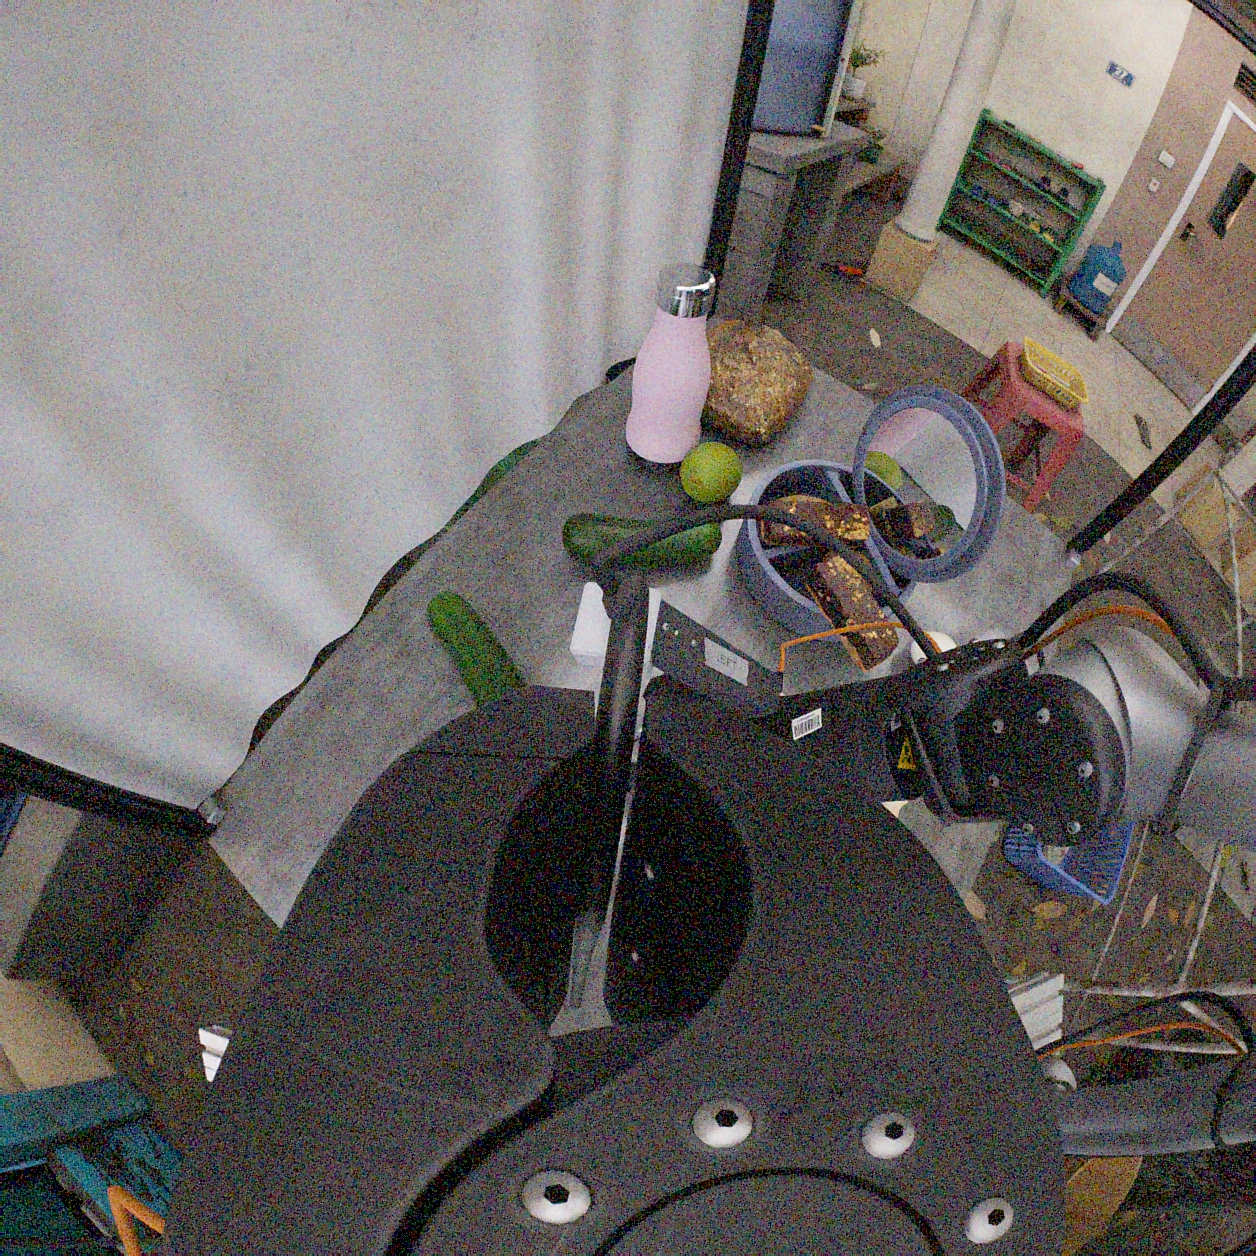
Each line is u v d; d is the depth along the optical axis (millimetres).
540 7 204
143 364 195
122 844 772
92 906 714
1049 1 788
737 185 528
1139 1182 398
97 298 146
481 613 523
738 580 553
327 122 186
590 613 263
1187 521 1622
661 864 80
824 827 61
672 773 77
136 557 255
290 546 380
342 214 244
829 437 641
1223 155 756
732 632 530
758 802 65
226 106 134
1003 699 173
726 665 287
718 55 361
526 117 285
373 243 279
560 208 389
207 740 390
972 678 207
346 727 471
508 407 544
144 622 292
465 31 196
